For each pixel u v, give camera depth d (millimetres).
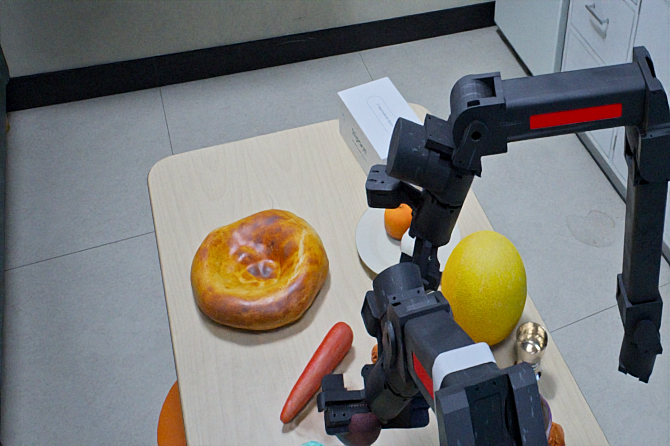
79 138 2550
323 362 1090
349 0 3016
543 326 1239
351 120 1430
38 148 2492
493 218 2559
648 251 1045
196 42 2792
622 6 2429
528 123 898
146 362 2002
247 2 2812
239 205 1333
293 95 2873
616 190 2742
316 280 1189
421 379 708
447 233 977
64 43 2575
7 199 2326
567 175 2772
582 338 2254
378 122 1414
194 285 1158
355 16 3064
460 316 1118
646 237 1030
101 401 1911
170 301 1173
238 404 1068
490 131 890
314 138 1486
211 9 2759
